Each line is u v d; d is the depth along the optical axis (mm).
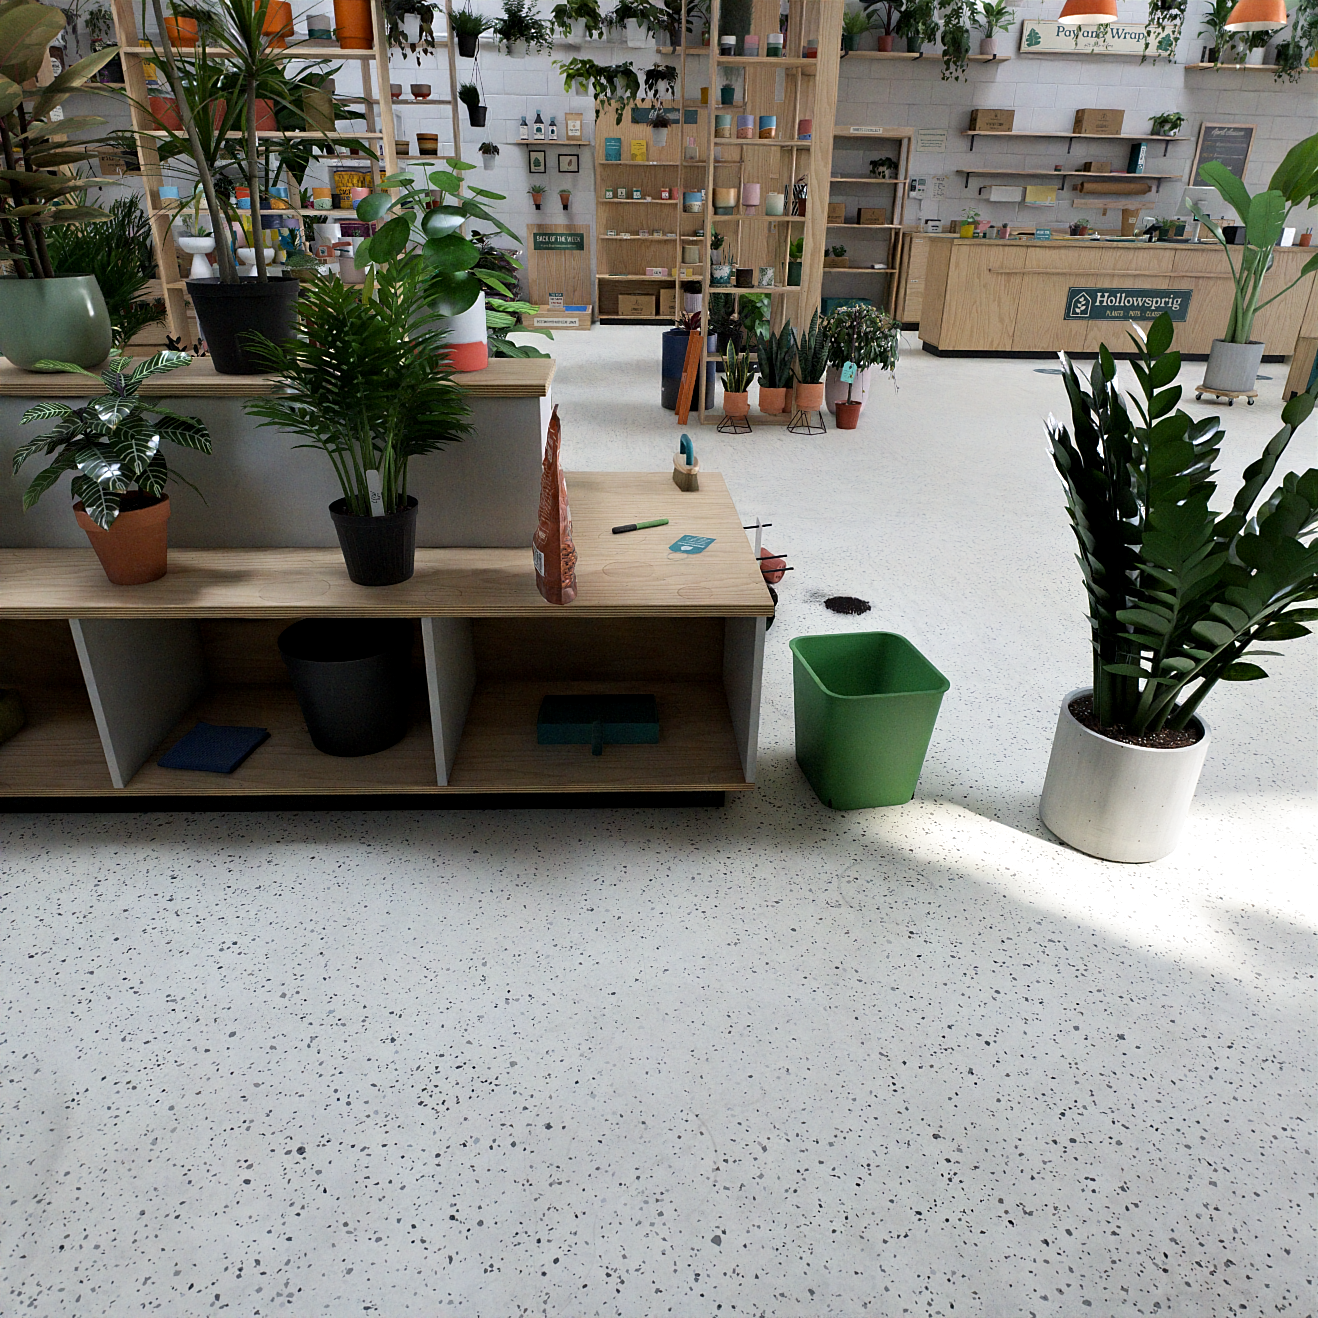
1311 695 2357
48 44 1725
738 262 6962
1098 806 1706
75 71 1700
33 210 1632
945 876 1696
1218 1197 1141
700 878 1682
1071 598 2930
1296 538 1442
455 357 1802
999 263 7398
